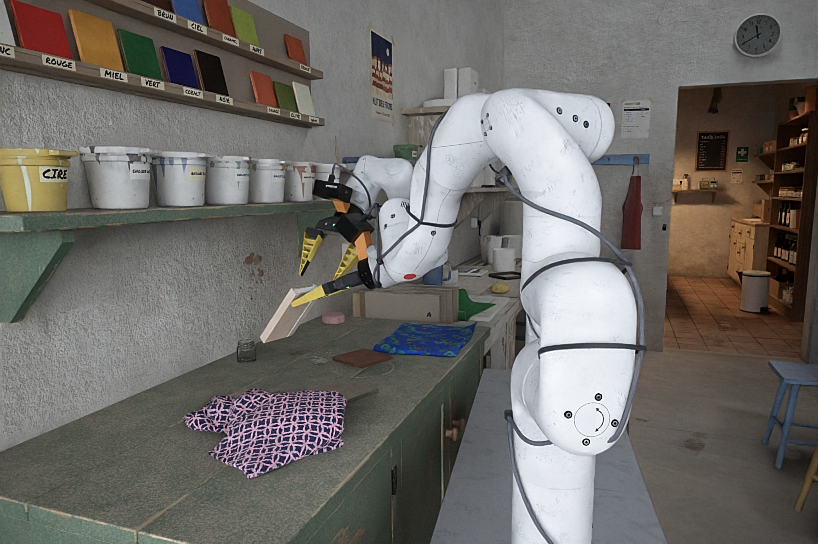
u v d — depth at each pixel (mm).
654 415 3407
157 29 1239
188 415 1075
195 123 1384
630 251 4700
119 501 810
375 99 2376
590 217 612
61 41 1009
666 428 3222
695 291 7477
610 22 4514
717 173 8411
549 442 610
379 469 1026
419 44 2853
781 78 4184
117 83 1107
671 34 4383
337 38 2043
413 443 1217
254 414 996
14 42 924
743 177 8305
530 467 658
